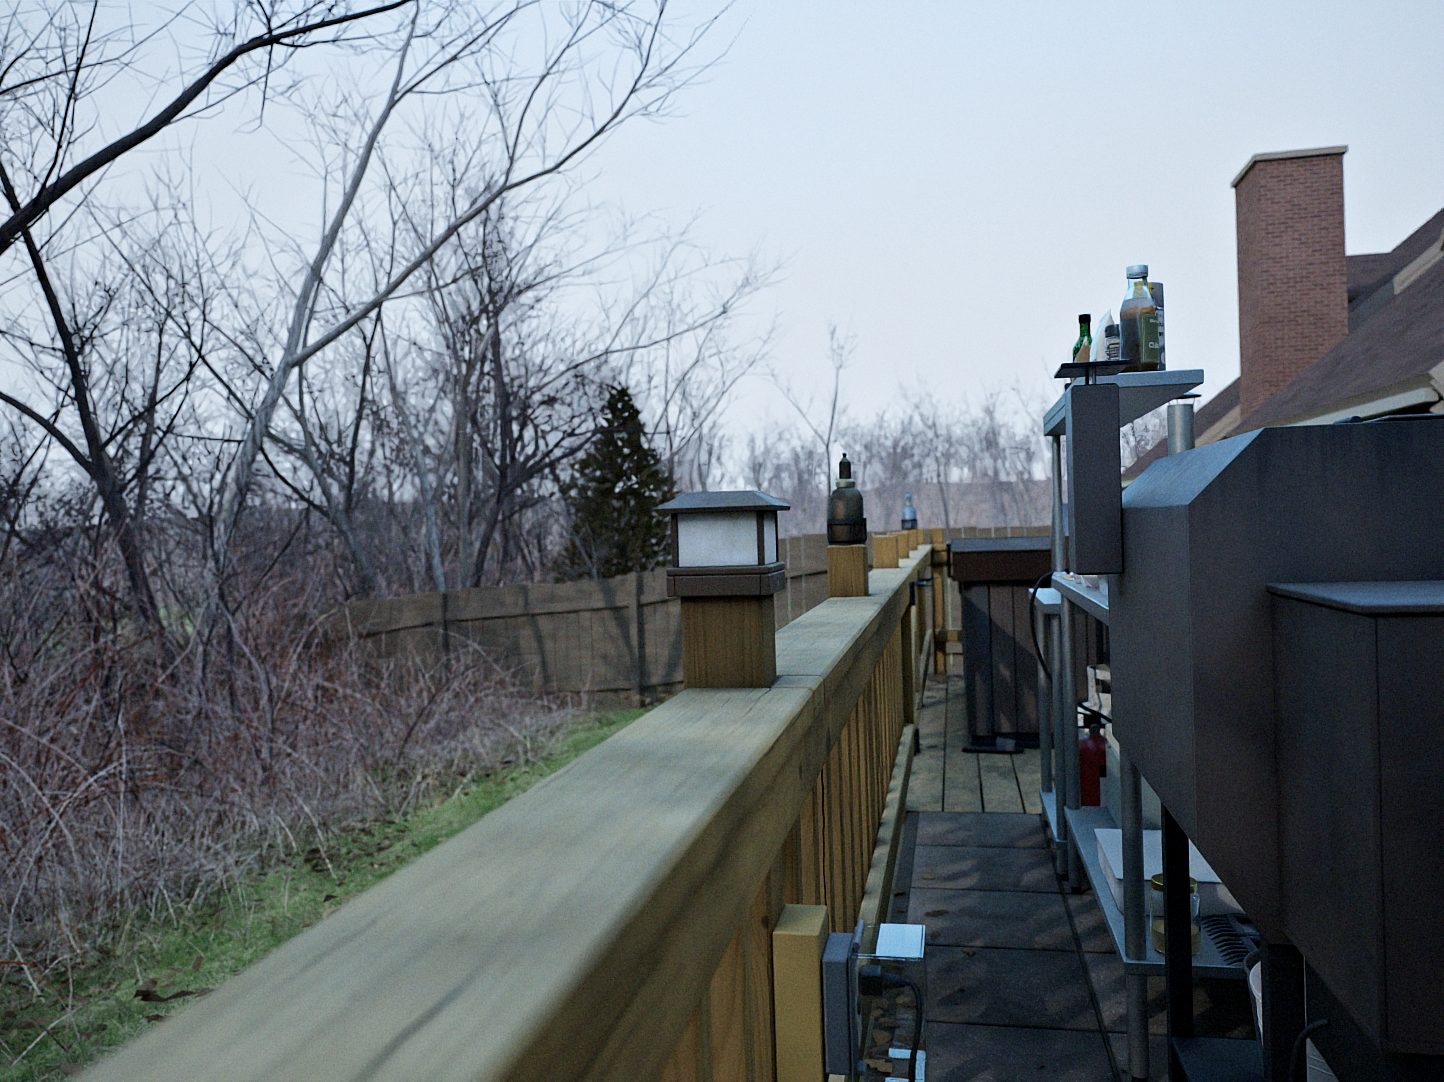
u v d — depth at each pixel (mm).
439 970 430
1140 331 2018
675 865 574
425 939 464
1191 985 1778
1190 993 1779
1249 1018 2305
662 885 548
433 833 6736
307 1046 369
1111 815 3018
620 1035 523
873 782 2572
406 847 6528
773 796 969
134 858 6752
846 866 2045
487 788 8063
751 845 862
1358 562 1160
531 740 10497
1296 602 1087
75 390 12461
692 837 617
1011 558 5001
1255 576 1181
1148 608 1458
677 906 576
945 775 4581
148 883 6277
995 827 3790
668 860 571
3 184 11750
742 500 1149
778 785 998
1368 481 1157
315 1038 375
